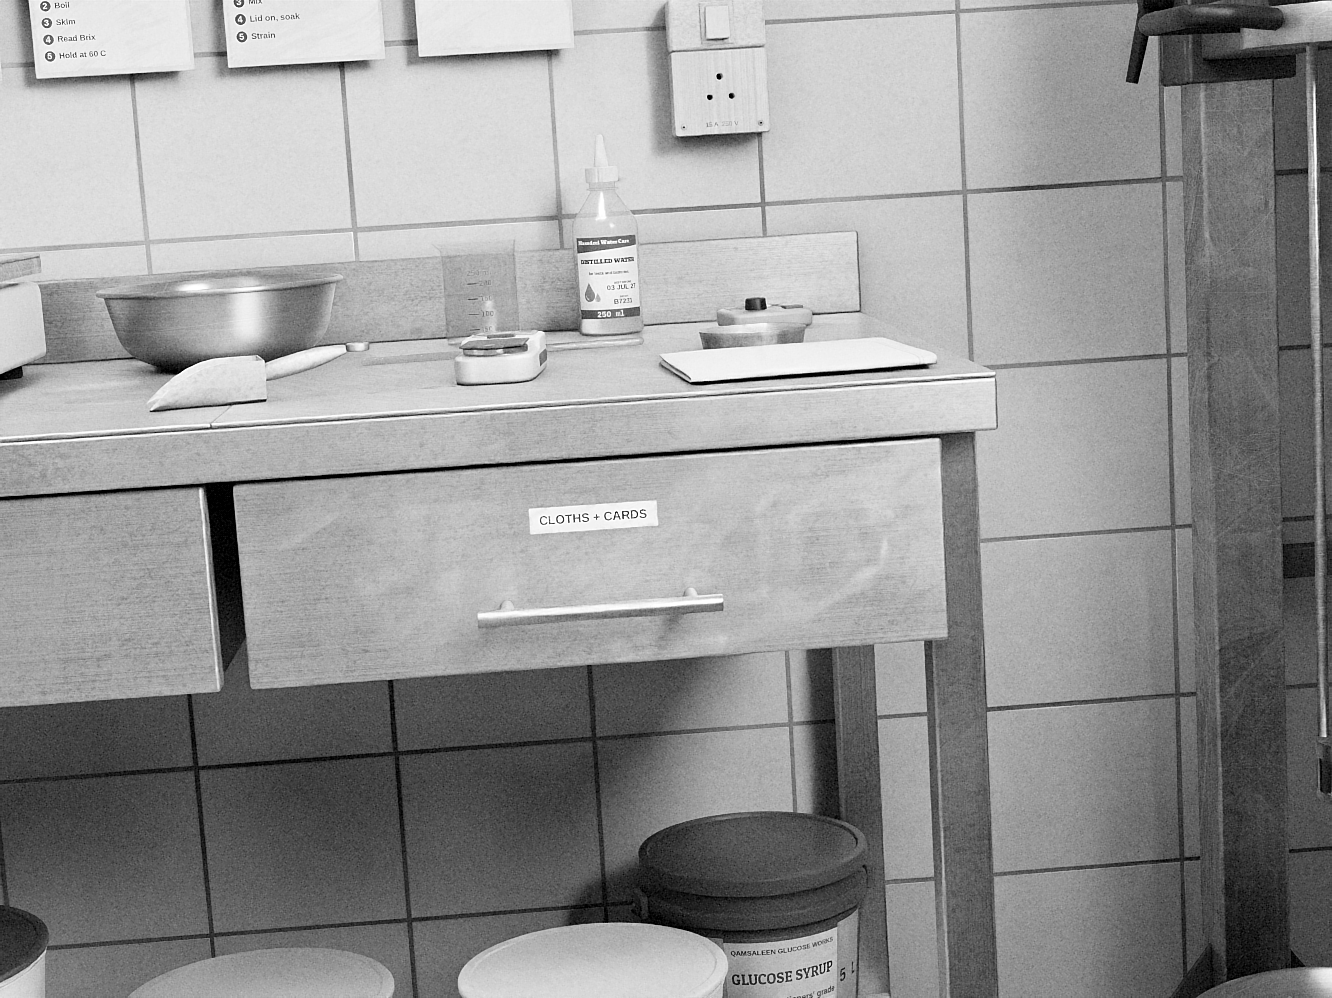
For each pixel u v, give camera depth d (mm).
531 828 2279
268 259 2181
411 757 2261
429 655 1590
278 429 1555
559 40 2142
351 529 1574
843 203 2209
